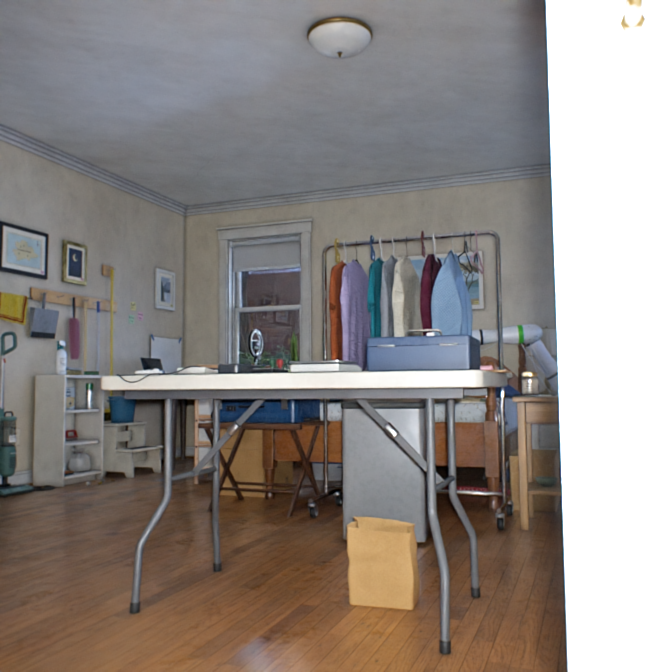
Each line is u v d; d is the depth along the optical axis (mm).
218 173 5929
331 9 3364
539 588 2356
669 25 438
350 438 3088
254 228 6724
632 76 444
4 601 2262
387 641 1879
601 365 439
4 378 4812
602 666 427
